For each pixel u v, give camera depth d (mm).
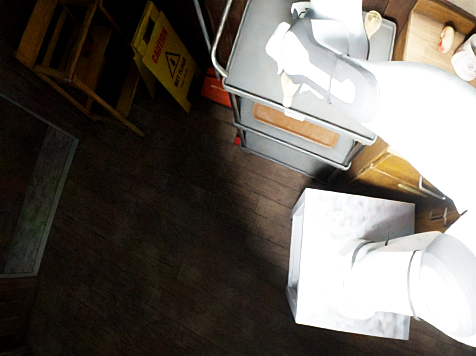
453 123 266
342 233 933
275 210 1667
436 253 280
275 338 1552
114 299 1727
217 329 1607
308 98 931
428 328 1429
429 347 1411
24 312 1747
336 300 894
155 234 1755
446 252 270
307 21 470
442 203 974
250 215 1684
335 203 952
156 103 1903
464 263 251
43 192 1785
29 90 1431
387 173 979
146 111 1905
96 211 1842
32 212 1727
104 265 1773
